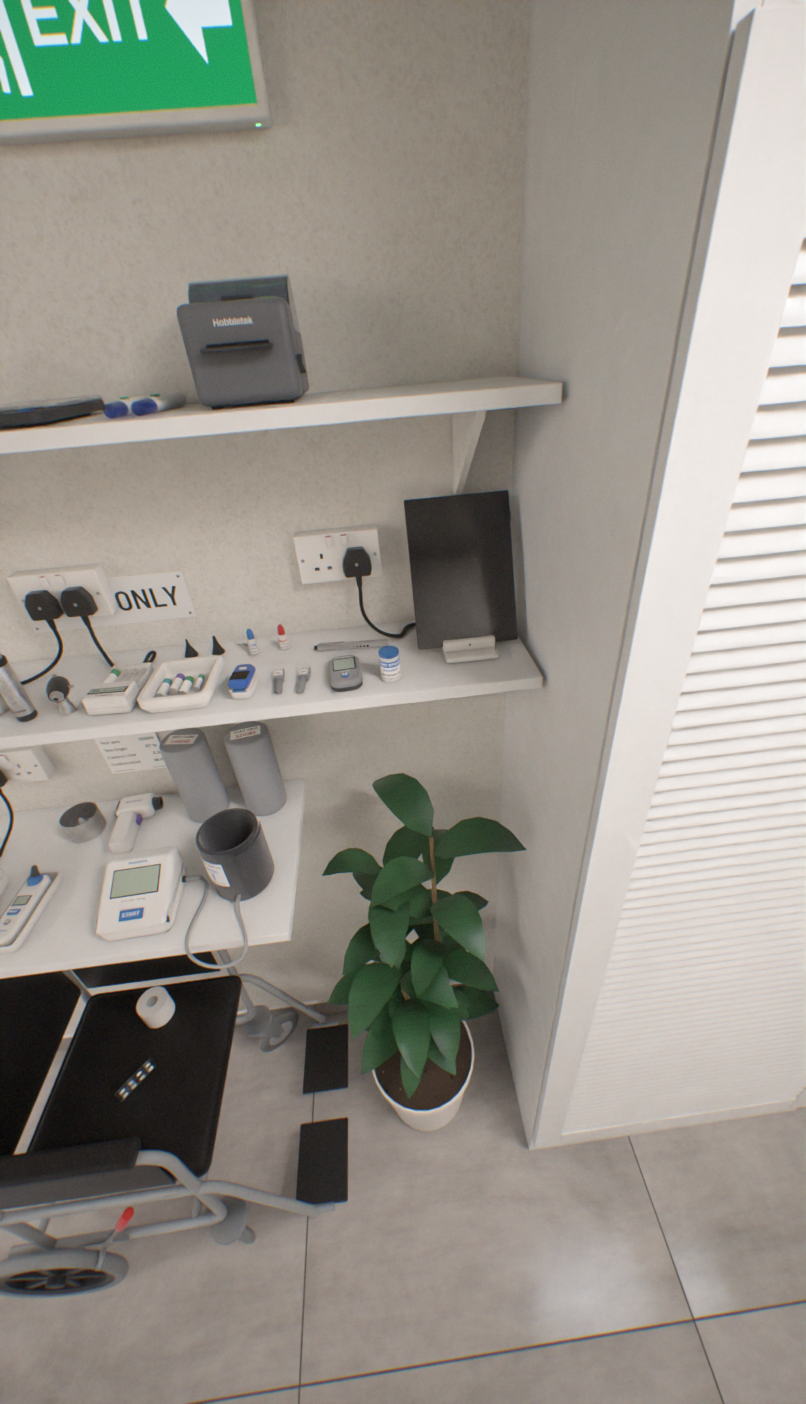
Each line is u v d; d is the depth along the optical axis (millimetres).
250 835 907
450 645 872
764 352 400
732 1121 1511
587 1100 1264
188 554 912
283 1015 1709
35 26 554
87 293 705
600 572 587
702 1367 1158
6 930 903
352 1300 1277
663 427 438
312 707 805
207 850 886
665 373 423
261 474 851
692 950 908
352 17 594
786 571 511
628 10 417
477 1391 1153
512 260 730
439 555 860
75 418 691
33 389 758
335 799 1274
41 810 1193
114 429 591
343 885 1462
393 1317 1250
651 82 399
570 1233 1346
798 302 391
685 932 875
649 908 828
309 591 971
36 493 835
